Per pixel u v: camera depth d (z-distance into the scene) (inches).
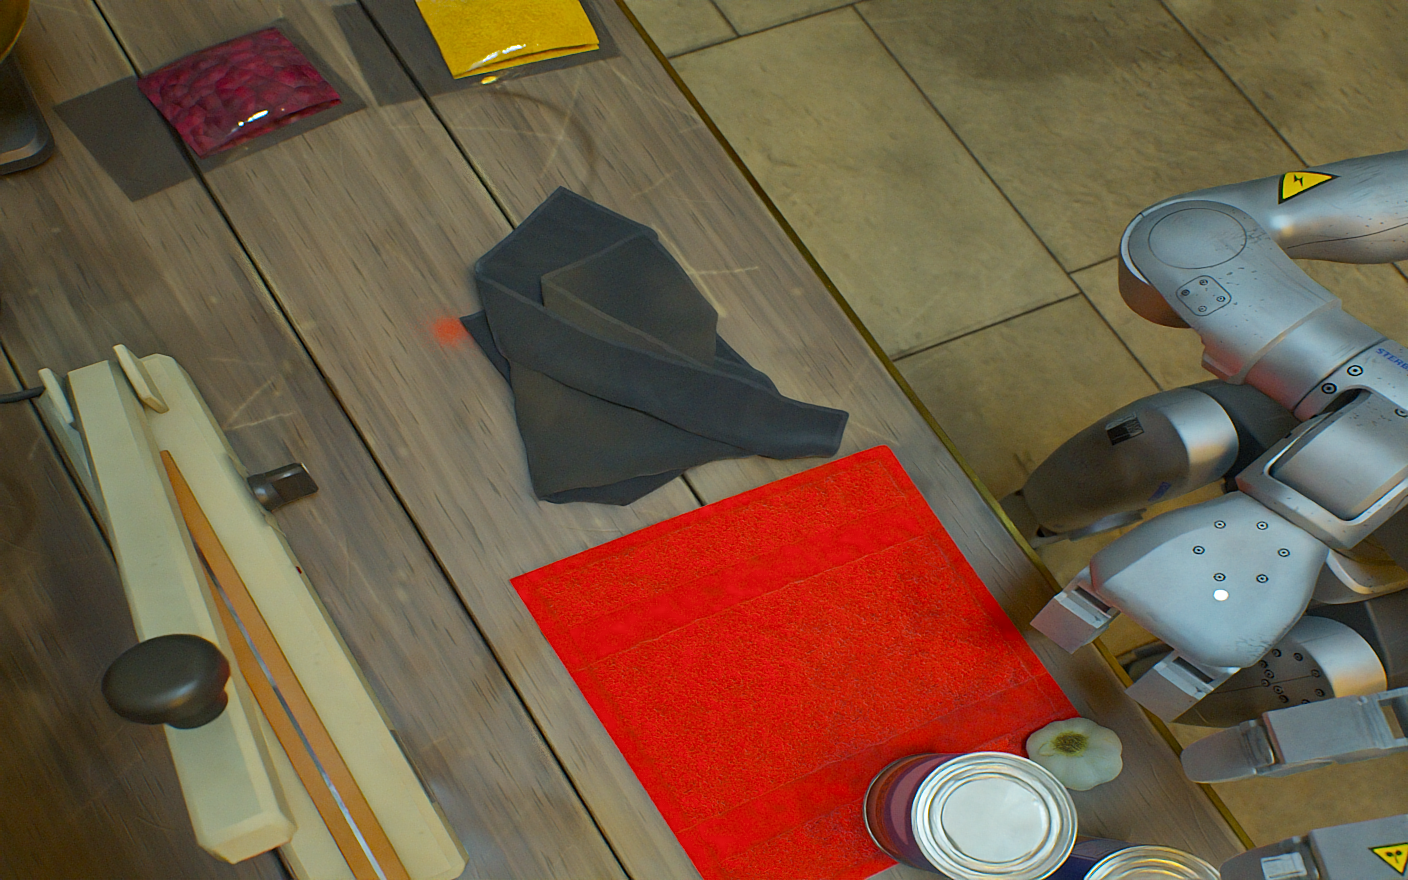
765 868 28.28
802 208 72.26
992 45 77.08
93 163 32.75
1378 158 25.50
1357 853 19.32
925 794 24.90
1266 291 24.68
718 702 29.39
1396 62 79.32
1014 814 24.92
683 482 31.28
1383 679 37.26
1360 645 37.47
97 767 27.93
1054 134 75.34
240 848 18.13
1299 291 24.62
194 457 28.27
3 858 27.15
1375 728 20.23
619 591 30.05
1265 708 39.61
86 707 28.33
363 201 33.06
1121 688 30.48
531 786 28.57
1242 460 39.67
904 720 29.62
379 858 25.70
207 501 27.97
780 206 72.18
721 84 74.54
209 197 32.76
